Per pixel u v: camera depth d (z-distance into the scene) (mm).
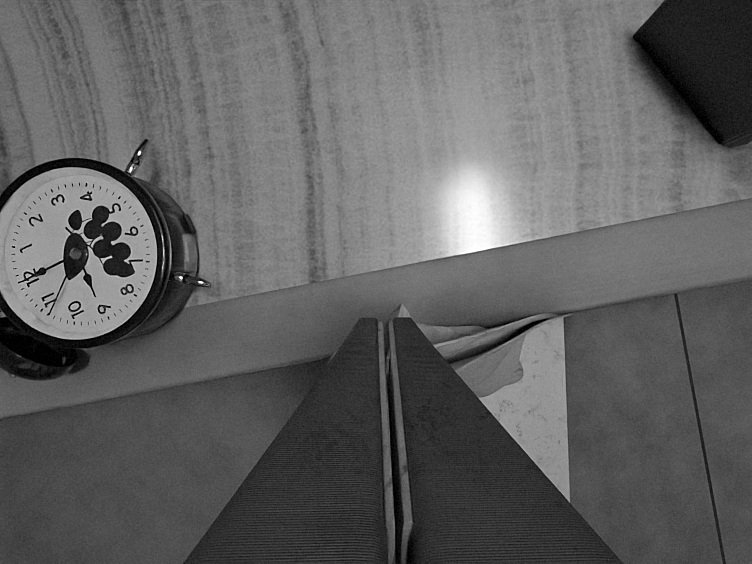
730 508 1217
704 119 319
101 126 341
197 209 340
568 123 327
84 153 342
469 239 332
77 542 1292
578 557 64
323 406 88
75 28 340
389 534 71
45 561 1297
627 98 325
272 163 336
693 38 283
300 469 76
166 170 340
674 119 324
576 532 67
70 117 342
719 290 1204
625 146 326
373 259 335
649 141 325
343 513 69
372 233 335
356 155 334
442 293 337
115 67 339
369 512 69
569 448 1230
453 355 216
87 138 342
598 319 1218
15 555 1301
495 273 335
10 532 1299
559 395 1215
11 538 1300
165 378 347
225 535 66
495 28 328
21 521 1297
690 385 1213
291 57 334
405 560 74
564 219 329
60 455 1288
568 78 326
